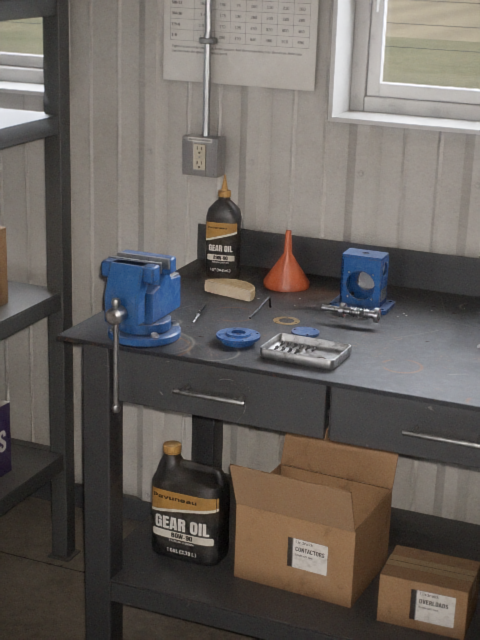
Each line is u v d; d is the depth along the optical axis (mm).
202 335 2742
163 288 2685
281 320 2865
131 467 3714
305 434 2583
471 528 3207
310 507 2762
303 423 2578
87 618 2958
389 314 2936
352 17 3176
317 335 2749
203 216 3387
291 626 2737
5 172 3598
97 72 3391
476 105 3133
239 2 3155
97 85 3402
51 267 3234
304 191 3251
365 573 2872
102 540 2875
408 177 3130
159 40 3277
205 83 3226
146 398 2713
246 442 3511
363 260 2929
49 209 3187
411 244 3176
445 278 3119
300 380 2512
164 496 2957
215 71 3234
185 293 3054
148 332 2664
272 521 2842
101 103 3413
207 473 2942
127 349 2654
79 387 3707
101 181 3481
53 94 3088
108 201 3490
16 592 3310
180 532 2967
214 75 3238
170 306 2734
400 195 3150
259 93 3204
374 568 2934
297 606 2810
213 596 2841
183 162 3284
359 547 2795
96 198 3503
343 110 3220
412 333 2801
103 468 2816
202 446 3418
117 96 3386
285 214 3290
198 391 2656
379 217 3190
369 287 3013
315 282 3185
